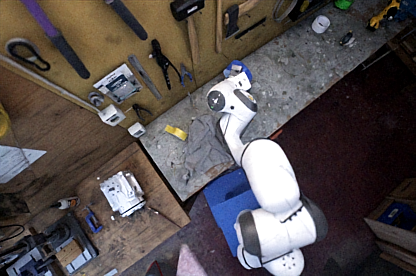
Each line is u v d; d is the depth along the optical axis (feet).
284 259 1.206
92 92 1.605
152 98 2.462
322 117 6.456
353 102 6.566
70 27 1.061
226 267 5.700
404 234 4.615
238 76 1.907
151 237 3.080
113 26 1.244
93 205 3.133
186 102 3.116
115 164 3.241
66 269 2.903
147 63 1.813
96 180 3.195
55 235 2.748
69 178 2.780
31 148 1.689
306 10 2.620
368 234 5.905
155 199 3.171
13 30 0.880
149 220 3.119
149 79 2.054
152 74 2.019
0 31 0.846
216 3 1.686
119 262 3.008
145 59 1.745
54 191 2.794
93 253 2.951
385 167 6.243
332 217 5.971
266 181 1.105
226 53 2.703
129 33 1.380
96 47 1.295
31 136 1.568
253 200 3.229
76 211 3.111
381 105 6.577
